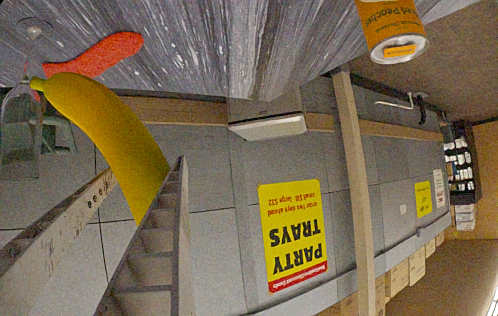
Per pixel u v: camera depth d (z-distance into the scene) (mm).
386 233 2410
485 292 3014
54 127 823
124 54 399
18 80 397
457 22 1475
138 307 56
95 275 1079
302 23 389
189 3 315
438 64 2243
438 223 3289
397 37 241
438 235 3439
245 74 569
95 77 470
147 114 1293
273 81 625
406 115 3051
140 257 67
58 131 1077
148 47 406
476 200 5063
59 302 958
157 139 1350
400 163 2755
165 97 1403
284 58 509
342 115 2105
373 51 283
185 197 116
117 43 363
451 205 5525
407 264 2737
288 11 355
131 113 149
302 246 1782
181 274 63
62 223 97
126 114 143
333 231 1978
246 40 429
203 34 395
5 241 871
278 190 1734
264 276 1584
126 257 67
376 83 2715
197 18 351
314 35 428
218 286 1411
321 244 1885
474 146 5573
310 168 1926
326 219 1950
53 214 103
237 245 1516
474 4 1229
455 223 5482
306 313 1727
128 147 136
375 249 2274
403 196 2701
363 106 2470
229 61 500
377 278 2345
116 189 1201
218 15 351
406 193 2753
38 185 997
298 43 453
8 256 74
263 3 333
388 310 3497
